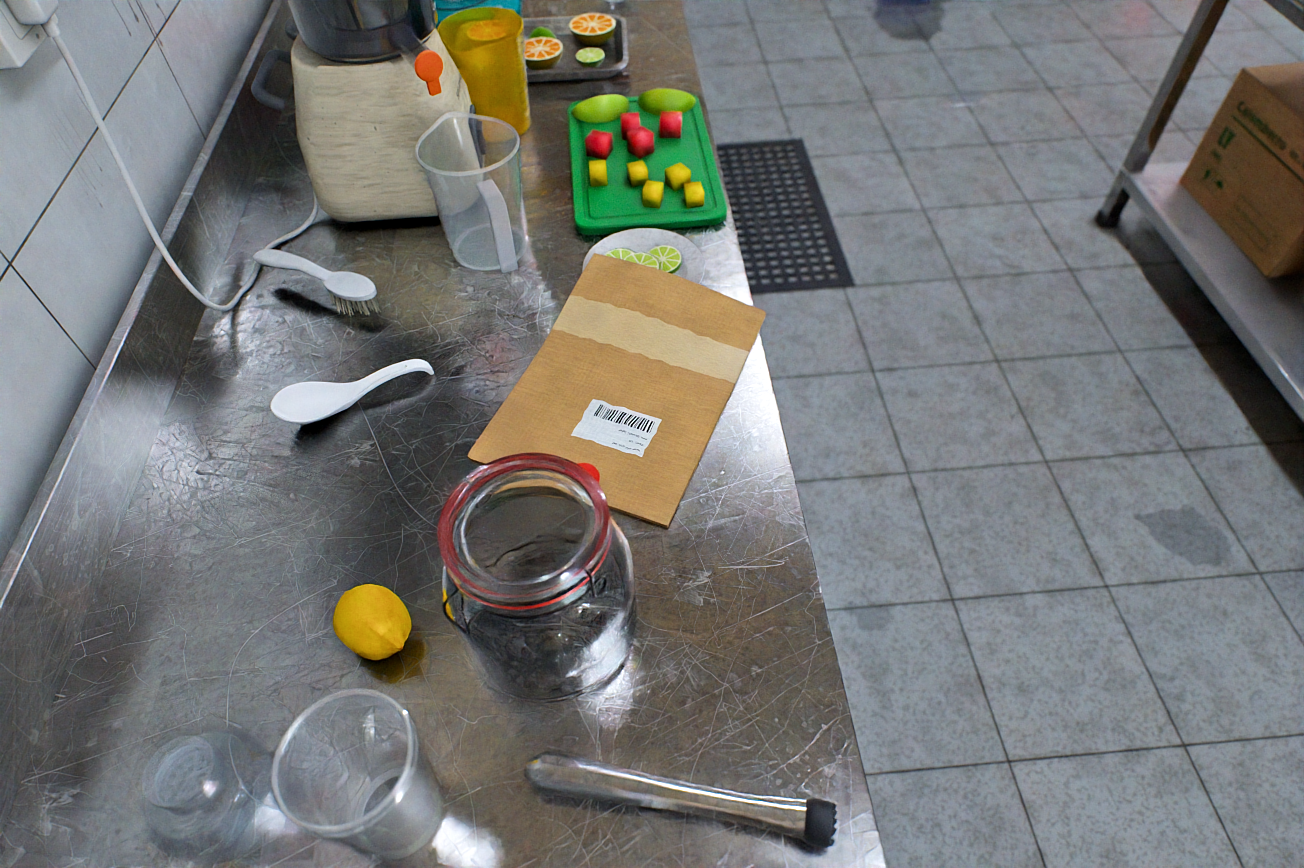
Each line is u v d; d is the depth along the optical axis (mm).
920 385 1894
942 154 2481
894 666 1470
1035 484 1710
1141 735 1381
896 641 1499
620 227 993
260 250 949
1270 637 1484
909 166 2447
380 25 873
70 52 777
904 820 1308
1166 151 2457
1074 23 2984
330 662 659
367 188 978
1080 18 3007
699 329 874
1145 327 1991
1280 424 1791
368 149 941
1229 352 1931
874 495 1704
